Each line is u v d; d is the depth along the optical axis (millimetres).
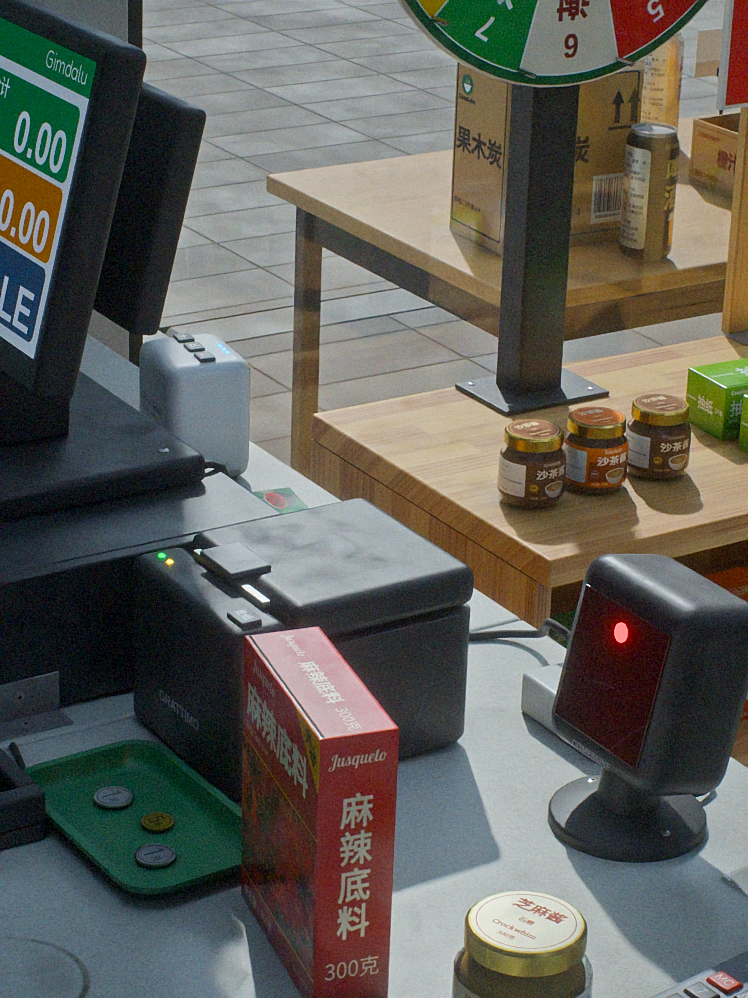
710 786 1560
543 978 1306
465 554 2543
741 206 2974
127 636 1732
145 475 1798
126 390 2289
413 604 1626
